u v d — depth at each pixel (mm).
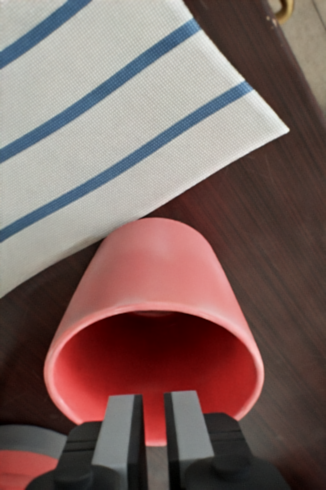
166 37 264
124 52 268
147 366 336
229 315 254
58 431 449
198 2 256
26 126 290
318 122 292
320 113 290
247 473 68
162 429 307
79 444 96
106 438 87
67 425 444
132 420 95
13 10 256
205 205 322
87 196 316
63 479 67
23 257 342
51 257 342
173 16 259
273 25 263
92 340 323
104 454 81
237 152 301
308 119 291
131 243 294
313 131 295
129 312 359
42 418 438
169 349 344
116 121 289
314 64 1110
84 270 349
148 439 302
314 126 293
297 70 276
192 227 331
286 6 395
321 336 387
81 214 323
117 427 92
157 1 255
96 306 248
